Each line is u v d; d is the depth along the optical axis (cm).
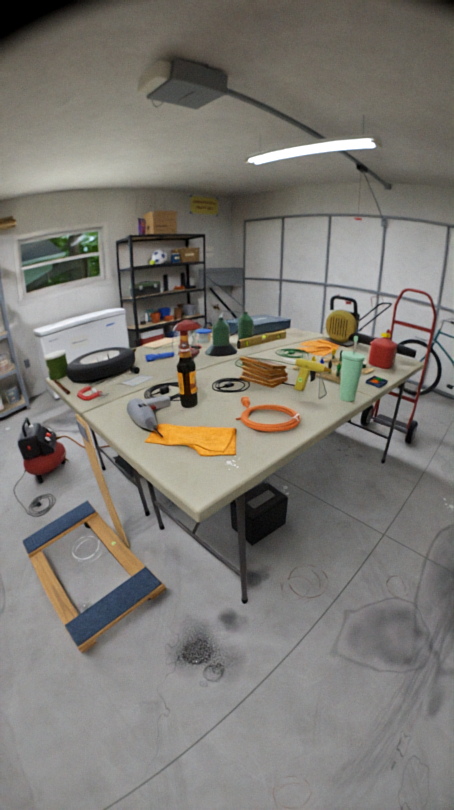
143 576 118.4
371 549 150.2
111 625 100.2
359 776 65.3
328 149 139.6
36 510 161.3
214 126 136.2
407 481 196.3
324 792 61.6
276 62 57.2
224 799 59.6
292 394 118.9
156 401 102.7
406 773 63.3
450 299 275.1
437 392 338.9
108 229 282.3
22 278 238.1
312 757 73.0
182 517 165.6
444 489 190.0
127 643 105.2
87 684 87.5
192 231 372.0
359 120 113.8
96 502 171.3
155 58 43.7
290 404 111.2
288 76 70.5
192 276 417.3
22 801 38.5
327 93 85.2
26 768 50.9
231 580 134.8
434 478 199.7
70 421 256.1
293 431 95.2
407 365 167.4
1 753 51.2
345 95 84.3
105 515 163.1
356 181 258.0
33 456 170.6
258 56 51.9
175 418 100.8
